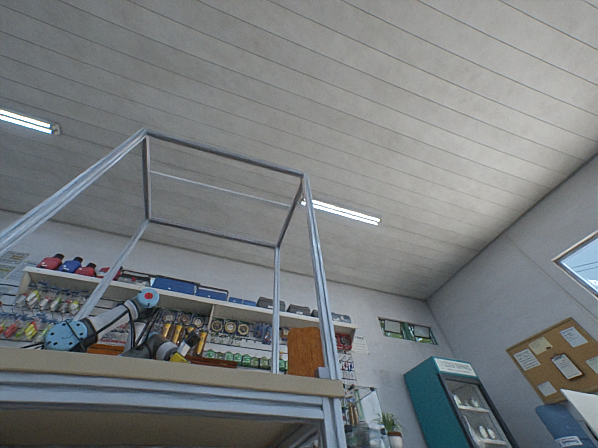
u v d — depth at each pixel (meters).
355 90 2.634
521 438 3.169
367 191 3.400
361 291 4.592
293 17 2.263
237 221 3.679
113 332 2.771
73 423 0.670
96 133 2.867
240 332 3.221
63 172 3.158
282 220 3.685
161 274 3.535
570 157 3.155
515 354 3.380
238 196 1.554
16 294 2.702
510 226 3.810
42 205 0.746
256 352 3.140
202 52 2.411
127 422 0.684
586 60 2.536
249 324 3.347
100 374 0.494
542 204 3.514
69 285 2.889
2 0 2.203
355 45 2.396
